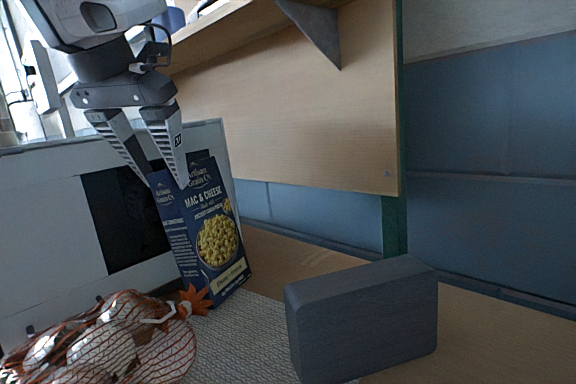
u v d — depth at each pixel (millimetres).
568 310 493
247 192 1051
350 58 541
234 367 351
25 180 379
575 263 471
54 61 2610
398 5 495
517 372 304
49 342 273
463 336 356
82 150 416
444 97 541
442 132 559
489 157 517
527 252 512
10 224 374
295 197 885
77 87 358
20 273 385
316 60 593
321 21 513
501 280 551
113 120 389
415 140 597
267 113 731
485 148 517
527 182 489
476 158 531
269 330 402
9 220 373
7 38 4297
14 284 382
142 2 277
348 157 598
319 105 616
